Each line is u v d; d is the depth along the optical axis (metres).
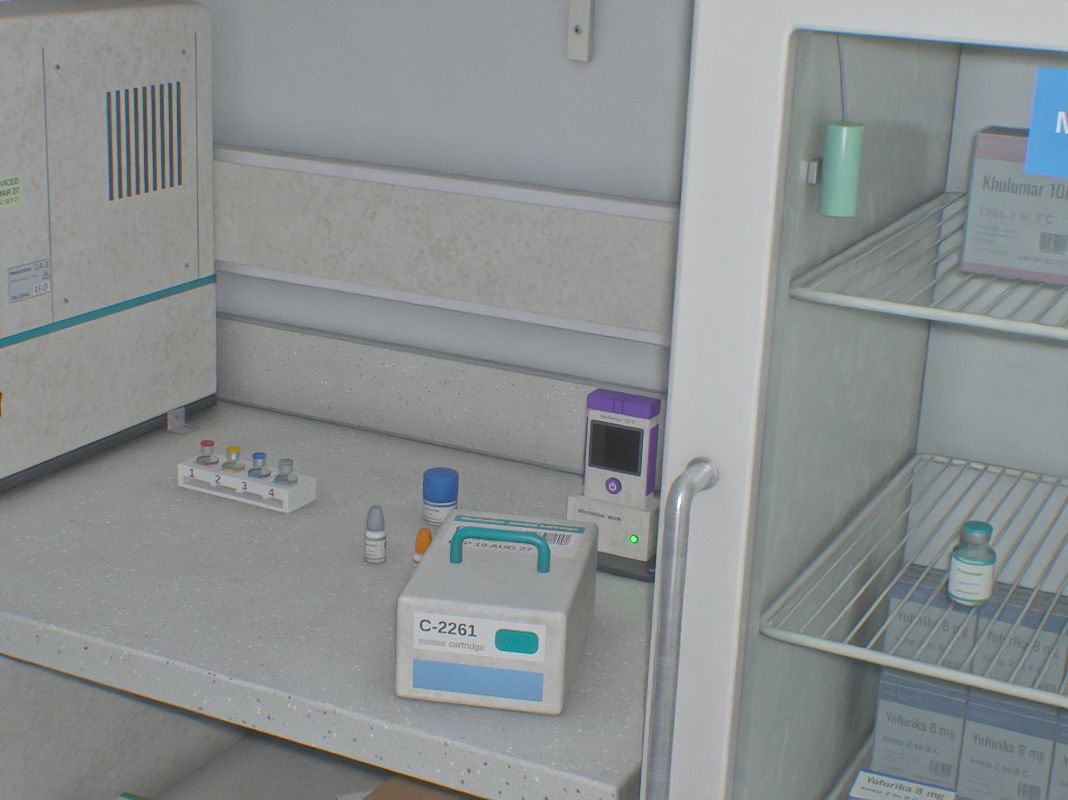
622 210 1.724
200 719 2.002
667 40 1.697
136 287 1.830
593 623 1.483
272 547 1.614
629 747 1.276
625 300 1.745
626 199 1.736
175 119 1.841
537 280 1.784
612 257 1.740
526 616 1.296
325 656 1.399
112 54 1.734
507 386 1.861
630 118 1.734
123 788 1.890
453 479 1.675
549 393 1.840
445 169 1.843
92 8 1.725
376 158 1.878
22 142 1.641
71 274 1.735
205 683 1.369
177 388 1.924
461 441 1.904
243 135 1.948
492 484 1.804
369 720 1.304
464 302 1.831
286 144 1.925
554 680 1.307
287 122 1.918
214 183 1.937
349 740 1.317
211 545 1.612
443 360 1.889
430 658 1.318
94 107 1.724
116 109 1.753
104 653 1.410
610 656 1.422
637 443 1.583
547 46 1.756
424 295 1.851
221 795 1.958
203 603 1.487
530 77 1.772
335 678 1.363
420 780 1.653
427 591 1.320
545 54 1.759
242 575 1.548
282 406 2.002
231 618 1.461
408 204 1.831
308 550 1.611
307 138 1.911
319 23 1.868
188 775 1.997
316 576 1.554
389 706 1.322
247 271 1.948
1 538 1.606
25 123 1.640
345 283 1.893
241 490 1.734
